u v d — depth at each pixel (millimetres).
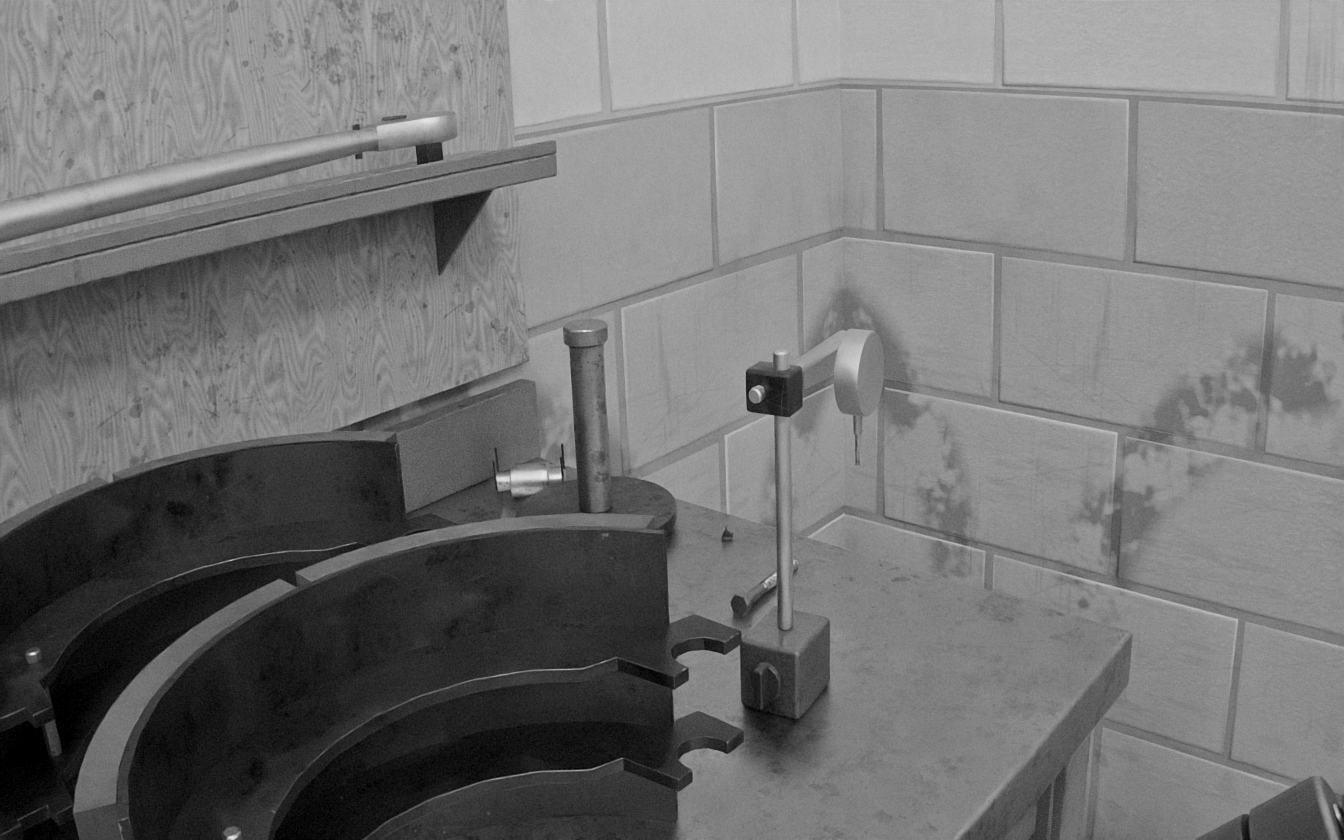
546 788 782
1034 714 863
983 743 835
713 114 1631
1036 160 1661
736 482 1780
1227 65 1450
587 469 1186
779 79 1731
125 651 871
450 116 1147
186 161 969
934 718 870
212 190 991
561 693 765
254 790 598
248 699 647
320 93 1139
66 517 818
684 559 1146
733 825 771
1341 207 1391
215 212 935
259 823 572
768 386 845
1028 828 967
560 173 1428
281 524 923
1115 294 1625
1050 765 852
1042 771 841
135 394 1034
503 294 1356
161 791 558
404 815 686
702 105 1611
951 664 938
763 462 1826
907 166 1804
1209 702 1648
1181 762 1697
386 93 1198
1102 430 1682
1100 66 1566
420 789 707
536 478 1293
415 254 1255
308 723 657
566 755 735
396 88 1206
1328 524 1483
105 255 868
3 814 682
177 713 584
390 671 708
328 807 691
